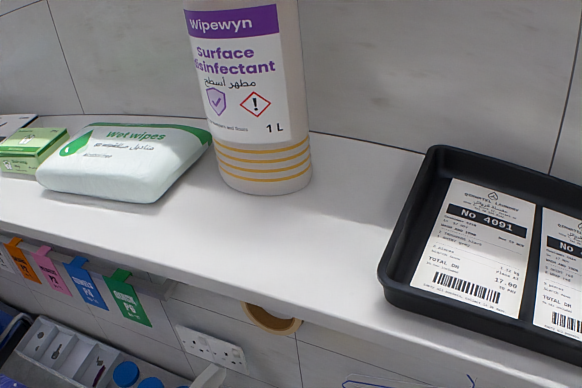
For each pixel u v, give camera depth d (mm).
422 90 369
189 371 1143
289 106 329
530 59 293
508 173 368
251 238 371
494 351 292
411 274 330
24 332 1374
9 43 492
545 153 356
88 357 1198
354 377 819
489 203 369
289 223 378
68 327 1302
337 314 321
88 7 410
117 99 527
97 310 1116
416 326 309
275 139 349
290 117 337
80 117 568
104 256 399
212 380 861
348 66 381
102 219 411
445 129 391
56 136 470
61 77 524
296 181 389
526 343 281
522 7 259
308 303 328
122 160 398
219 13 262
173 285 780
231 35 275
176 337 1020
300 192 401
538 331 262
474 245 341
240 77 304
